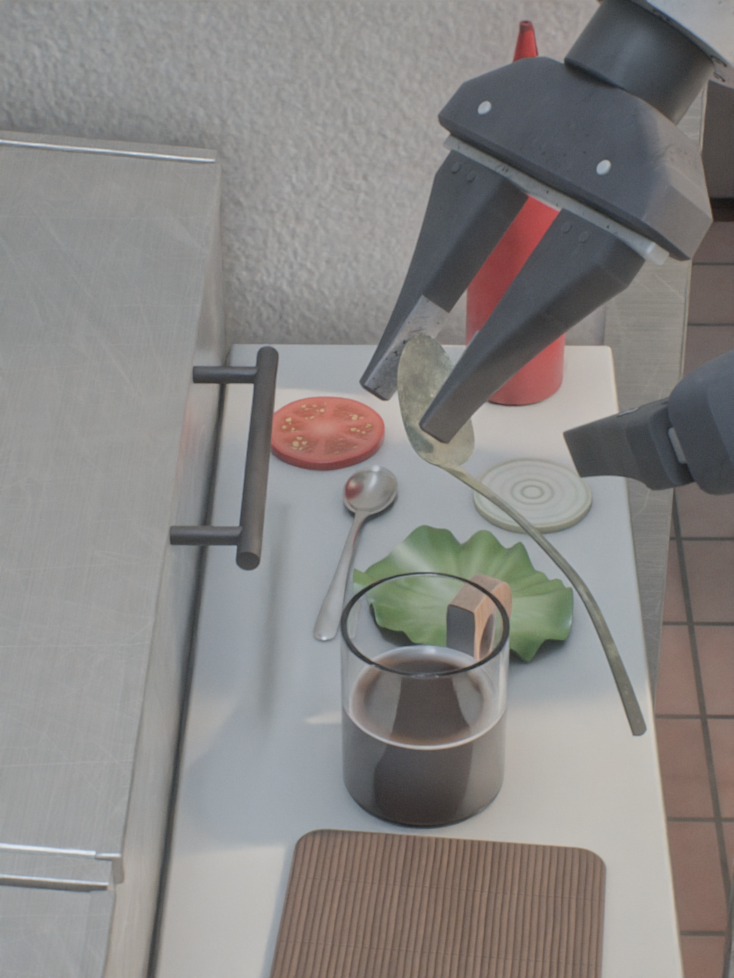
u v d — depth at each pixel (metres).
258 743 1.229
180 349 1.286
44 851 0.981
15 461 1.192
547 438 1.447
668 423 0.661
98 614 1.103
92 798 1.006
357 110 1.472
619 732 1.234
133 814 1.017
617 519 1.381
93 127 1.483
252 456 1.207
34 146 1.453
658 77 0.901
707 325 3.245
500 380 0.910
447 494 1.401
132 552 1.142
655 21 0.899
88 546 1.143
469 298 1.452
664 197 0.865
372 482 1.406
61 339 1.284
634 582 1.334
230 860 1.162
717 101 3.348
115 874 0.985
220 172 1.447
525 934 1.117
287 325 1.562
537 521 1.371
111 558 1.137
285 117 1.476
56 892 0.962
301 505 1.394
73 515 1.161
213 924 1.128
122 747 1.032
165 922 1.129
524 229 1.401
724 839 2.455
